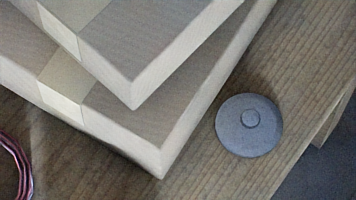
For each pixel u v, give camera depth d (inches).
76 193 39.35
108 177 39.58
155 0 34.56
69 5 34.46
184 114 36.35
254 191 39.43
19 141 40.05
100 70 35.33
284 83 40.95
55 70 36.83
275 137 39.92
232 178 39.60
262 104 40.33
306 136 40.20
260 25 41.47
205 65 36.95
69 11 34.39
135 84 34.04
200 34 35.94
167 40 34.07
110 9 34.44
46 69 36.84
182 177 39.60
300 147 40.05
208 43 37.25
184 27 34.23
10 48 37.13
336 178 58.79
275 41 41.57
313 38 41.62
